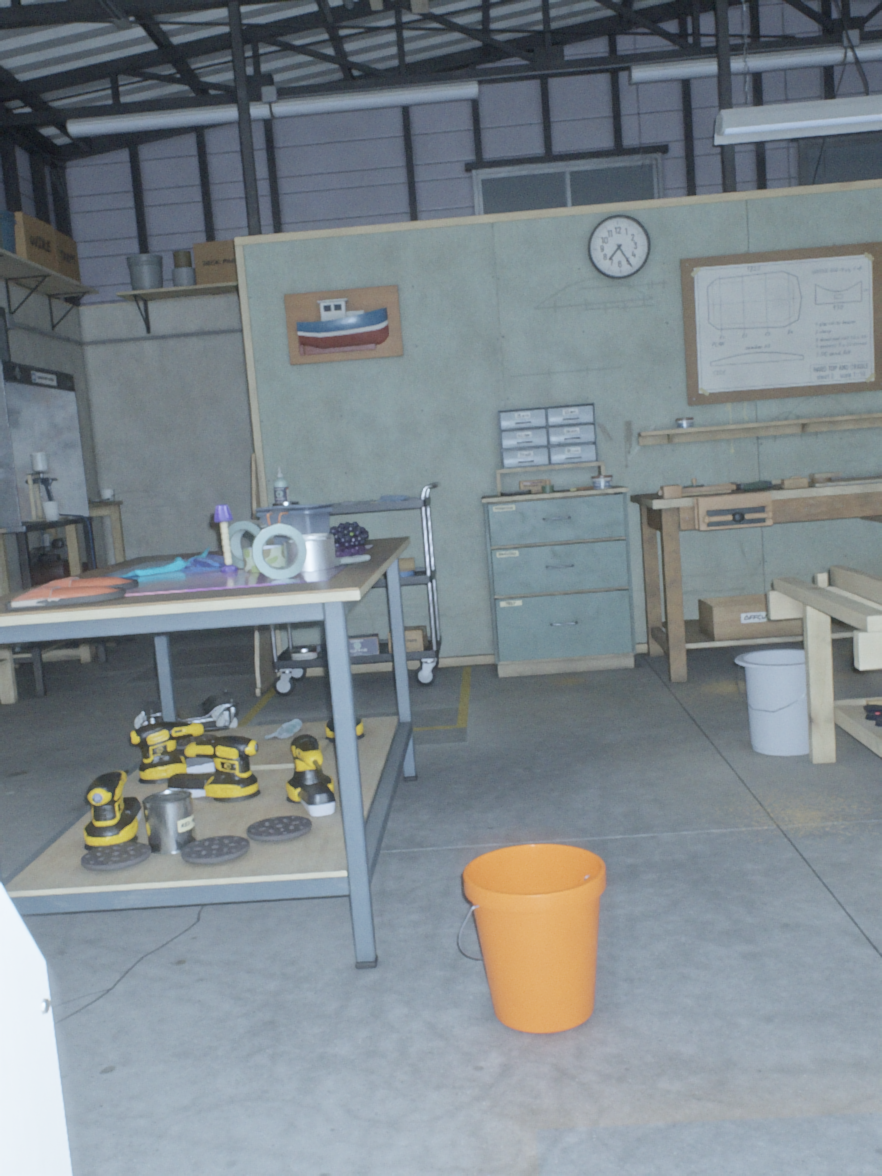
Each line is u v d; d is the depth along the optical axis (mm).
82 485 6670
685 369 5509
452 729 4386
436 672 5608
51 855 2577
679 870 2751
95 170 8534
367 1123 1792
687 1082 1836
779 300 5438
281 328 5563
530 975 1997
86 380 8624
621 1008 2096
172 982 2356
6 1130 506
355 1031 2089
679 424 5458
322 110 6896
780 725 3651
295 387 5594
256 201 5519
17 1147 516
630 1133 1711
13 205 7616
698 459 5558
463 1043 2015
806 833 2936
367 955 2344
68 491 6677
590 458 5395
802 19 8210
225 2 5422
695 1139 1684
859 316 5432
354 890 2329
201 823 2728
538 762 3818
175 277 8278
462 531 5646
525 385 5549
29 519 6706
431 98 6847
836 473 5330
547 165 8352
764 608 4923
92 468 8618
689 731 4069
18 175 7892
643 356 5510
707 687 4773
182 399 8612
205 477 8675
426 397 5575
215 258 8183
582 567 5222
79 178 8546
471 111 8376
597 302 5488
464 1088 1870
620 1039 1986
